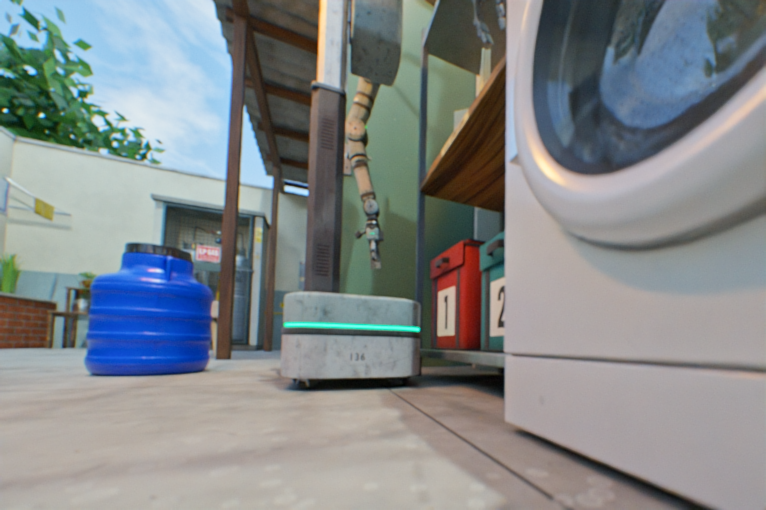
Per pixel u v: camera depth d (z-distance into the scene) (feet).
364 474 1.151
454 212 6.676
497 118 3.305
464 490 1.040
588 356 1.225
